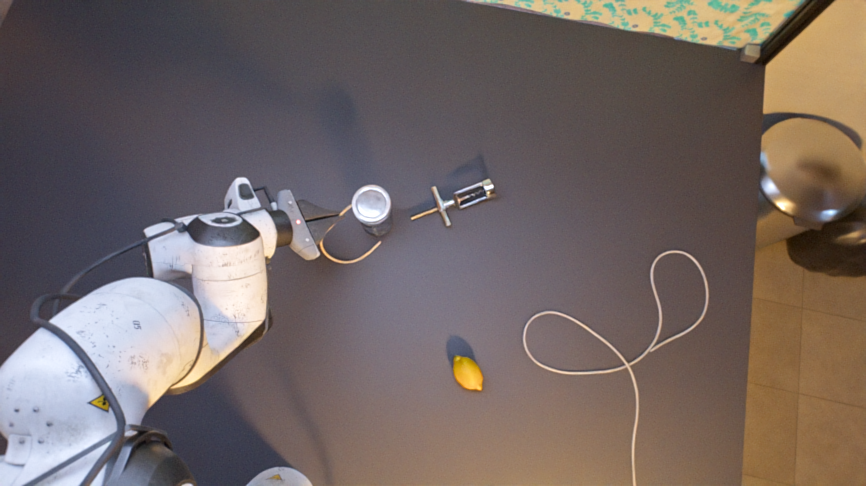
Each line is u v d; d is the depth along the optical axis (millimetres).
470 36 1229
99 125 1171
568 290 1080
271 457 999
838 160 1422
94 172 1143
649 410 1021
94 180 1138
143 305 468
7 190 1132
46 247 1101
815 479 1776
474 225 1114
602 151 1157
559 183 1138
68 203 1125
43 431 381
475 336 1056
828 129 1459
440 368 1041
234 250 690
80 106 1183
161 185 1136
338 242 1105
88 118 1175
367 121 1174
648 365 1043
